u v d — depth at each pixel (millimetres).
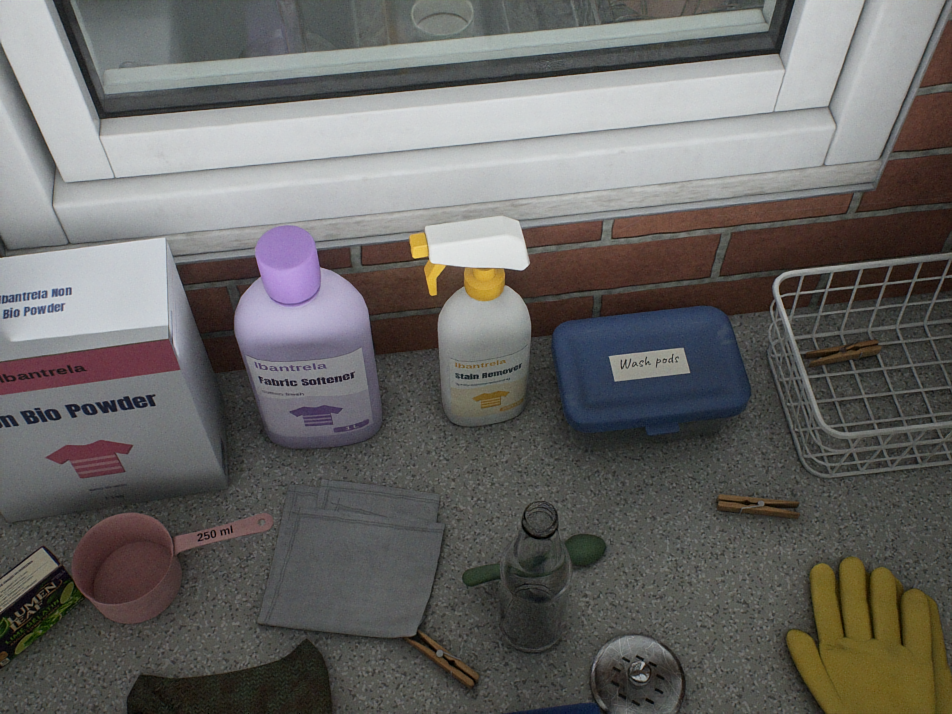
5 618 952
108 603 1024
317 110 931
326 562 1039
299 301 925
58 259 920
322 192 969
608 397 1058
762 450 1103
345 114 929
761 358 1160
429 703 976
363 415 1071
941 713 968
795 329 1178
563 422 1121
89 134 911
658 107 967
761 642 1003
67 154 926
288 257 897
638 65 952
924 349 1165
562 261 1078
